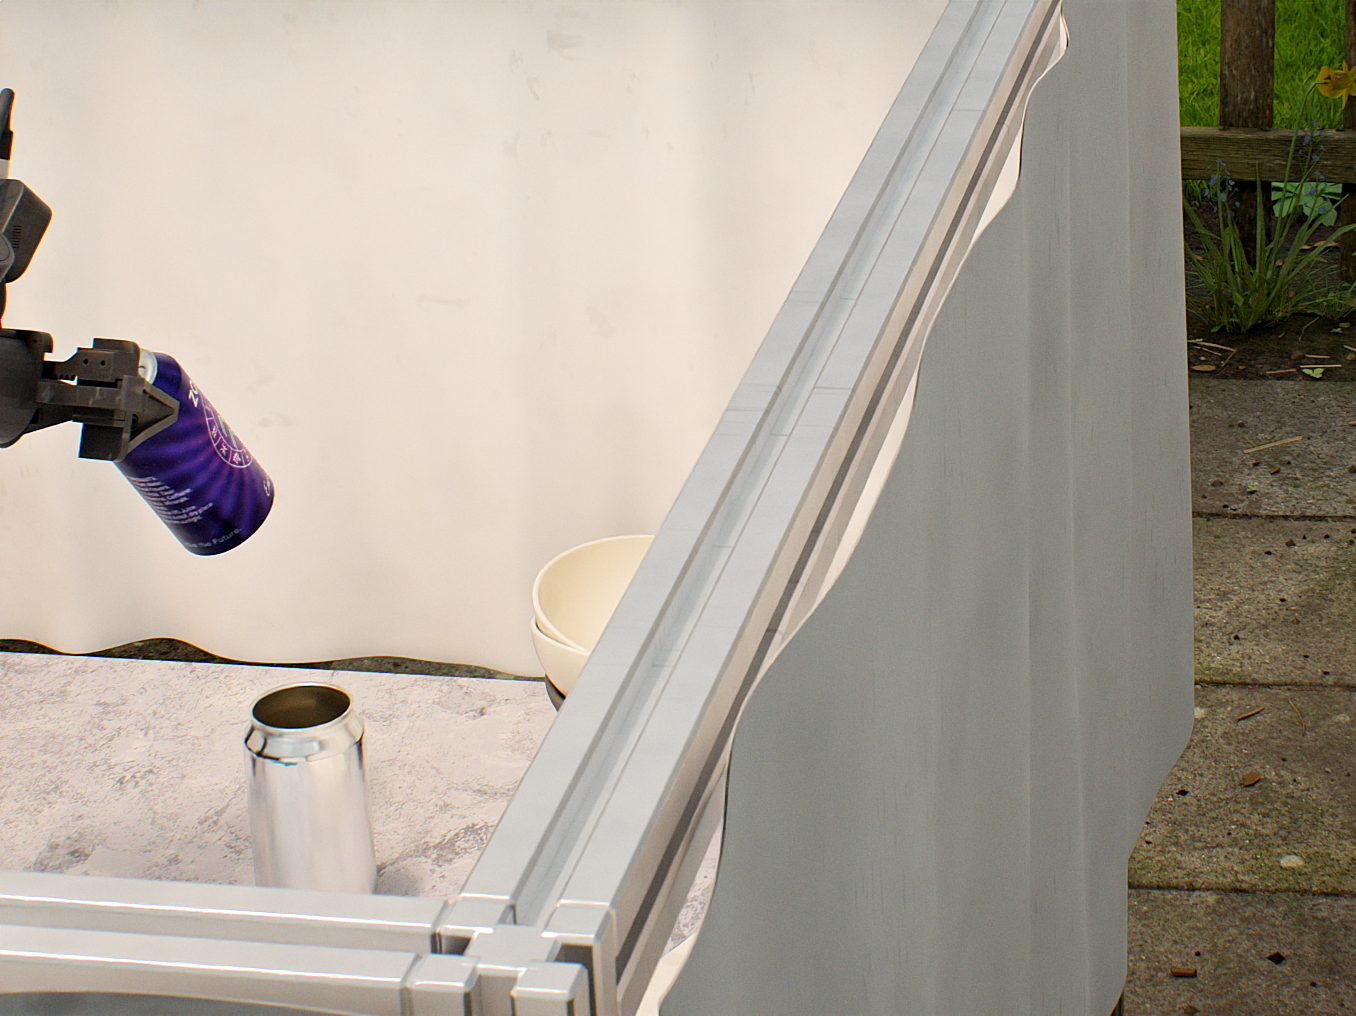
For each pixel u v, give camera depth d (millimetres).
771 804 1004
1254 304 5018
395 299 2192
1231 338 5003
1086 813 1761
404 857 2044
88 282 2233
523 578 2230
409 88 2139
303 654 2279
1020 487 1400
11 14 2173
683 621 1040
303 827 1940
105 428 1845
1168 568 2071
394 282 2188
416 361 2202
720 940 890
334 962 852
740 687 1035
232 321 2216
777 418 1178
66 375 1846
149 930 879
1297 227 5408
